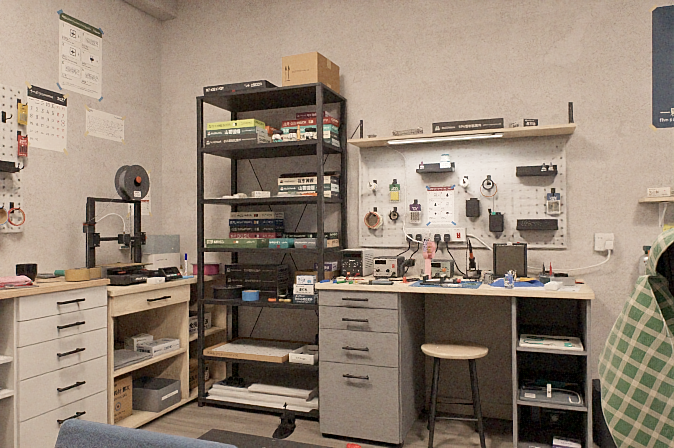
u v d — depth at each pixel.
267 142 2.985
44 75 2.751
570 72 2.671
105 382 2.401
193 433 2.605
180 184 3.546
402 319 2.435
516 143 2.744
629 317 0.901
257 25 3.337
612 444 2.364
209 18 3.469
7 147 2.532
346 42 3.116
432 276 2.728
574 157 2.662
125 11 3.300
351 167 3.100
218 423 2.736
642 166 2.552
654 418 0.860
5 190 2.520
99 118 3.094
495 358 2.796
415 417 2.670
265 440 1.526
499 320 2.790
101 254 3.098
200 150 2.999
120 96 3.253
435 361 2.440
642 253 2.550
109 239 2.793
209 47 3.468
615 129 2.596
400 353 2.403
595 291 2.624
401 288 2.372
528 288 2.248
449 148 2.871
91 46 3.043
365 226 3.044
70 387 2.182
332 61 3.148
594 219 2.627
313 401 2.808
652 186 2.536
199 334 2.996
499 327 2.790
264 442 1.512
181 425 2.712
